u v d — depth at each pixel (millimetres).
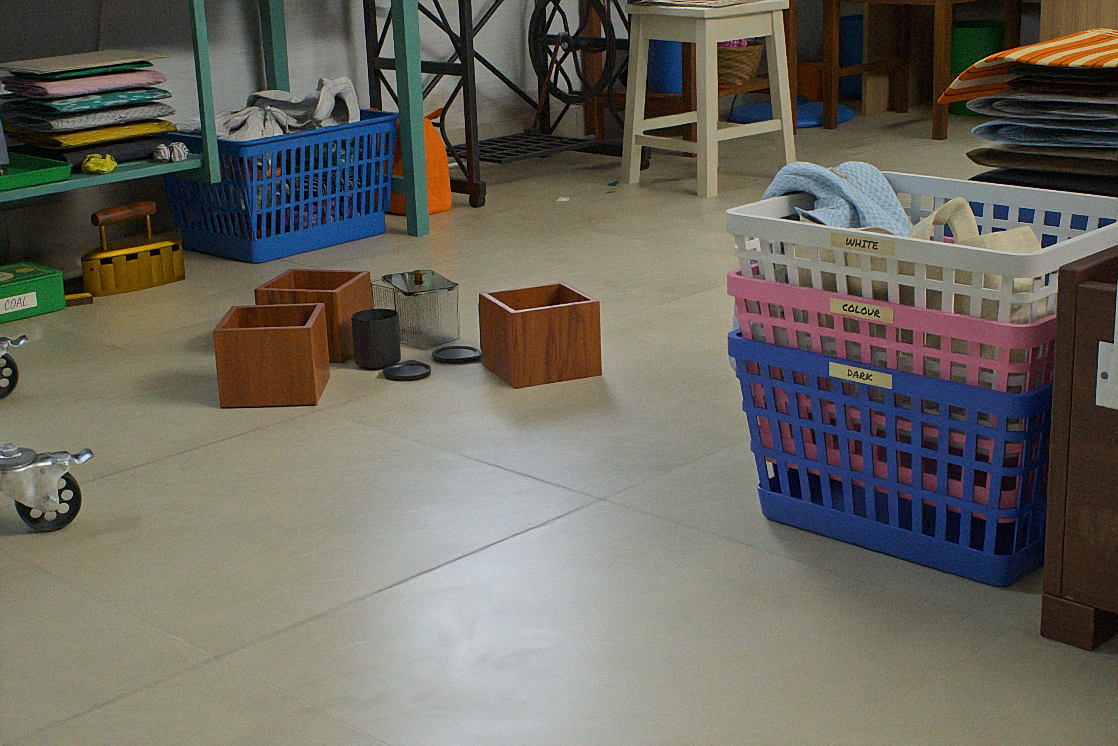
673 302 3167
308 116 3702
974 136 4847
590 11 4818
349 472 2339
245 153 3495
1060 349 1682
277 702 1699
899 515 2104
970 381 1830
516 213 4025
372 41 4235
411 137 3744
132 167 3344
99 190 3859
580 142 4414
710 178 4120
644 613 1868
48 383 2807
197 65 3358
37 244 3764
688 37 4104
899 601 1873
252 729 1648
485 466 2342
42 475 2136
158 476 2352
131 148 3396
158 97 3424
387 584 1969
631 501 2195
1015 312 1844
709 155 4107
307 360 2613
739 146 4830
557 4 4504
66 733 1654
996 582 1893
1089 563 1715
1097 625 1736
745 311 2026
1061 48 2234
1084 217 2183
